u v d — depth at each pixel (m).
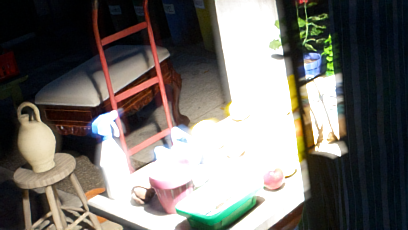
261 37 3.493
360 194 1.452
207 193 2.247
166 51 4.777
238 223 2.178
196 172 2.374
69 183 4.463
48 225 4.047
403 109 1.297
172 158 2.311
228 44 3.580
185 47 6.539
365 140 1.393
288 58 1.702
